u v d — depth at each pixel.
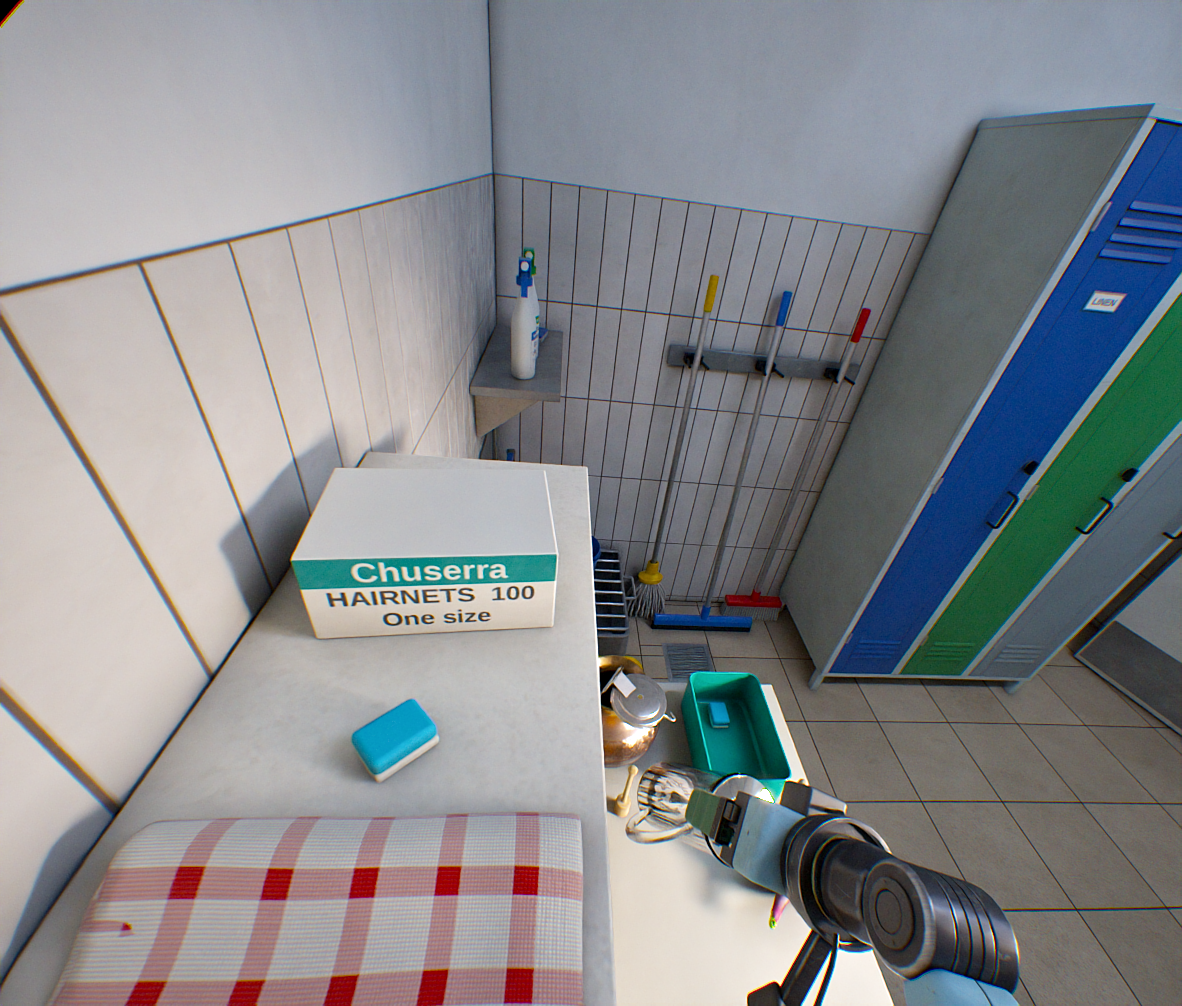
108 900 0.207
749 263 1.526
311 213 0.405
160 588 0.267
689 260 1.510
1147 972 1.409
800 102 1.311
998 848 1.623
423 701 0.312
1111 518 1.576
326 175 0.428
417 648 0.343
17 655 0.199
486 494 0.376
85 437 0.221
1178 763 1.977
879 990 0.572
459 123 0.923
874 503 1.697
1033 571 1.697
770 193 1.423
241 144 0.318
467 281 1.065
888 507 1.625
